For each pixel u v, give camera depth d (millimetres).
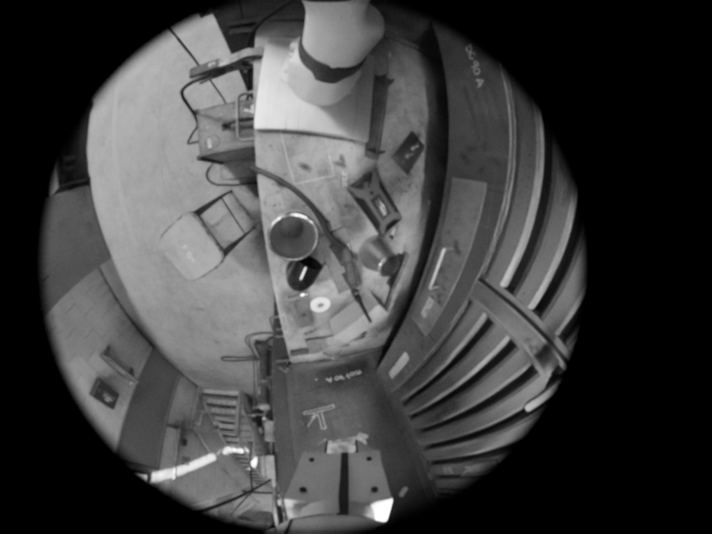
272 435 452
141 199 942
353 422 502
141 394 1192
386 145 353
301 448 407
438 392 312
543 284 98
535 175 85
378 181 361
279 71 216
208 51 458
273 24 132
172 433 1319
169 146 818
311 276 388
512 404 91
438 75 223
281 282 512
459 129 194
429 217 480
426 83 247
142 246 1139
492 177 165
